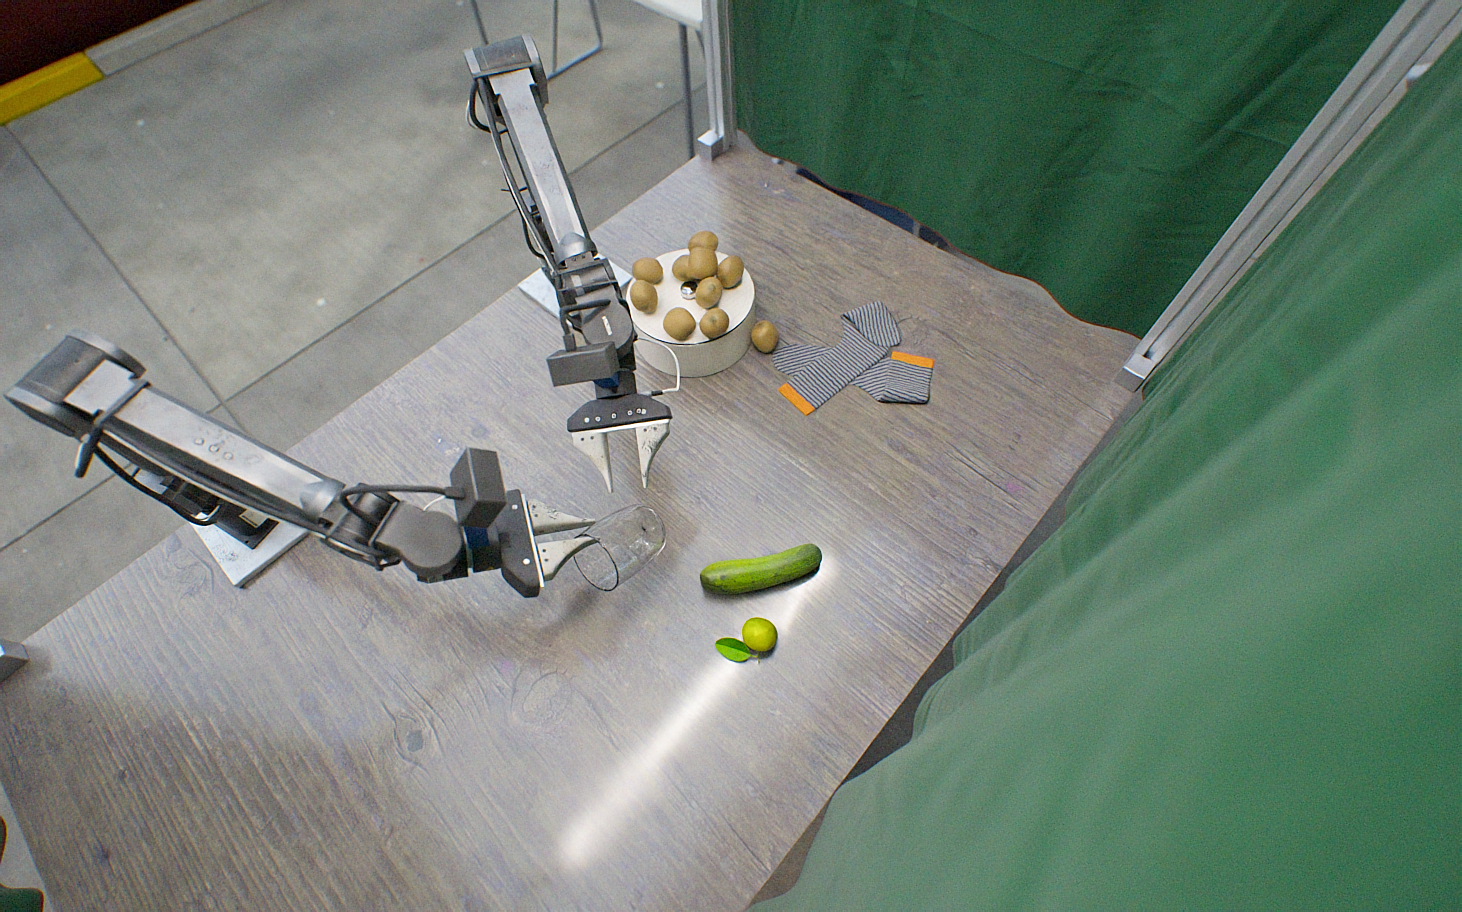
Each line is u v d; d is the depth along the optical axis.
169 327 2.265
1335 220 0.482
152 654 0.876
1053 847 0.138
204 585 0.922
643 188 2.488
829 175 1.247
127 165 2.759
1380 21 0.629
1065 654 0.279
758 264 1.174
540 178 0.774
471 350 1.112
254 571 0.918
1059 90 0.870
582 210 2.445
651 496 0.951
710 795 0.752
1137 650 0.174
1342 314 0.268
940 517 0.908
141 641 0.886
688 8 1.693
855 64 1.051
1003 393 1.005
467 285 2.283
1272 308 0.525
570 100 2.807
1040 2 0.814
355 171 2.646
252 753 0.805
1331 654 0.090
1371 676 0.081
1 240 2.557
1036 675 0.297
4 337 2.288
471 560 0.706
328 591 0.906
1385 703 0.076
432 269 2.333
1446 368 0.156
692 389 1.043
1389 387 0.174
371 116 2.835
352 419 1.053
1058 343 1.047
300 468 0.651
